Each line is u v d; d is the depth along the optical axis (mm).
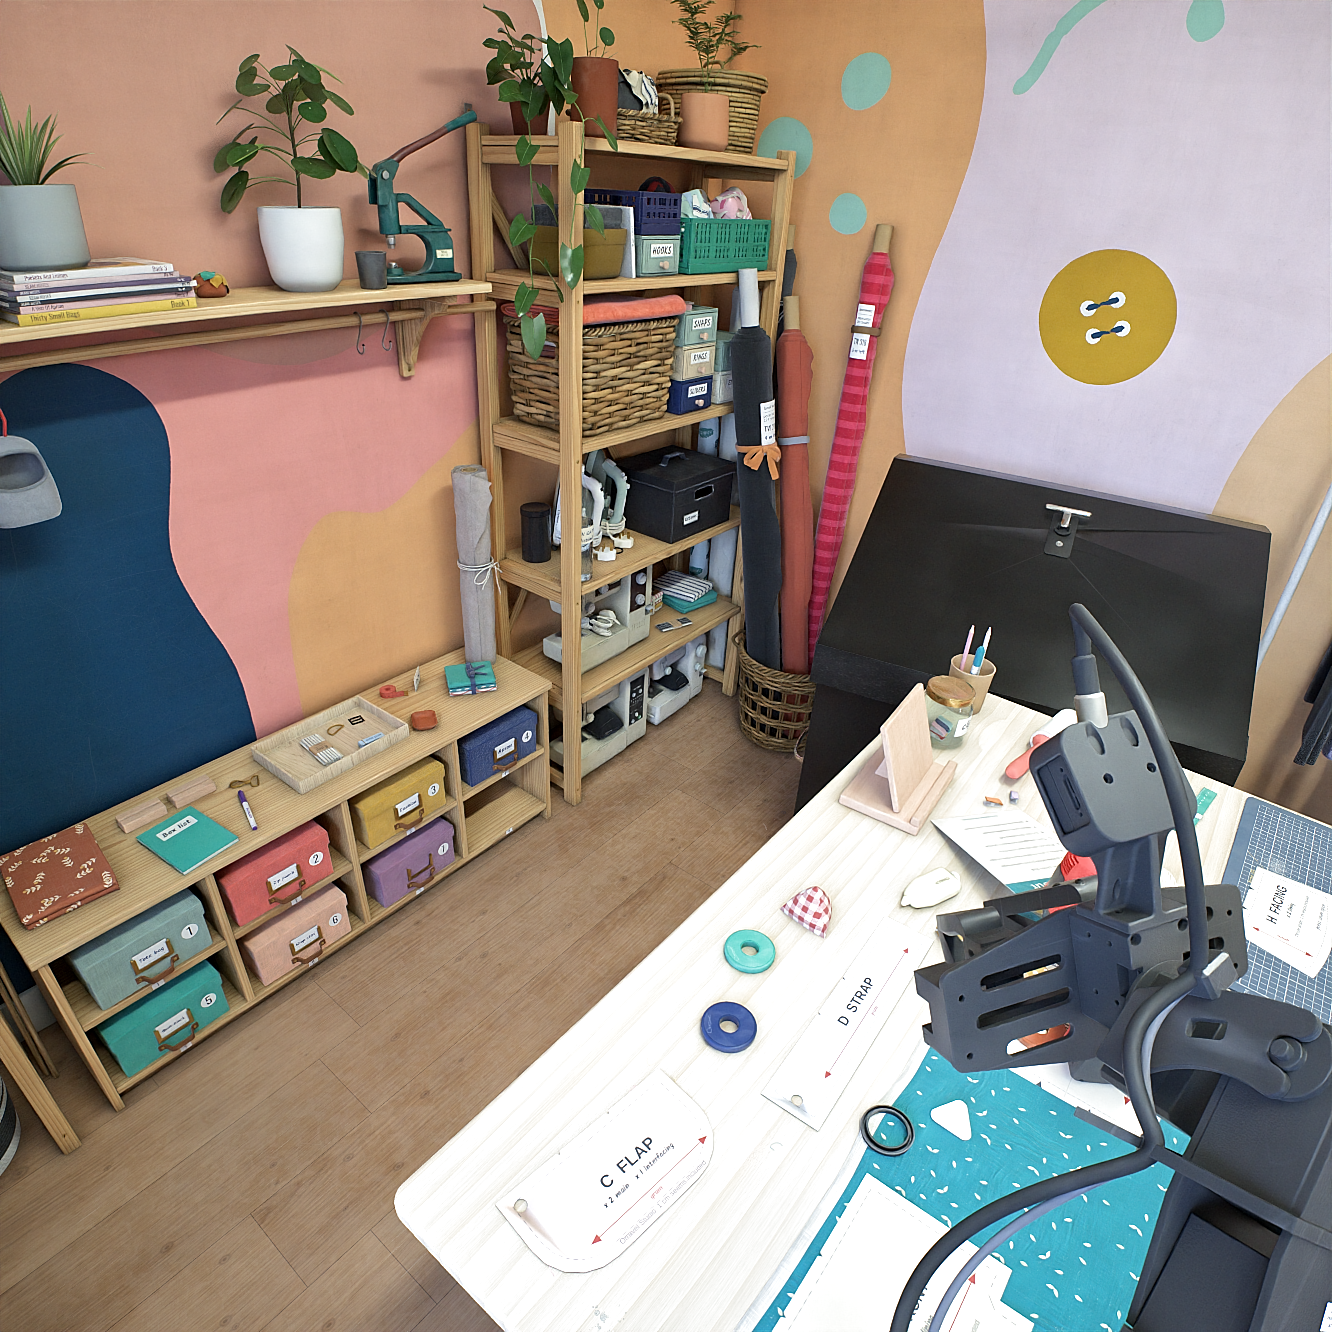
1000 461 2372
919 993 342
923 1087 819
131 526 1579
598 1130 765
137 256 1413
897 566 2021
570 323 1829
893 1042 864
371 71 1608
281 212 1439
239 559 1784
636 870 2329
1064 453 2253
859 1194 723
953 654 1870
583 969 2026
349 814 1857
